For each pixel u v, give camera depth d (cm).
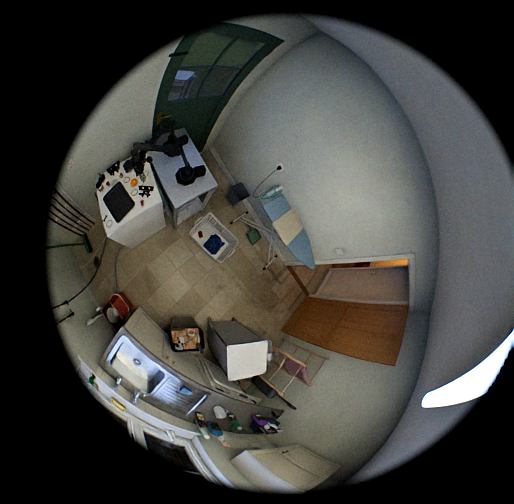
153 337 87.2
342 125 88.1
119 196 57.0
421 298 139.8
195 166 109.1
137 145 37.5
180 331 113.8
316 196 152.3
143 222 88.9
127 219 64.8
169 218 151.0
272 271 256.9
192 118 93.3
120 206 58.9
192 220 173.2
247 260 226.8
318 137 107.1
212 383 101.1
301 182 150.8
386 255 143.0
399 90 29.2
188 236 168.9
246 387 189.1
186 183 103.7
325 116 89.1
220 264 197.2
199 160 111.4
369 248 153.1
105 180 43.1
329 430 82.5
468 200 23.0
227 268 203.8
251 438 77.9
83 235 50.5
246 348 120.1
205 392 79.4
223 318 190.0
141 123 45.9
